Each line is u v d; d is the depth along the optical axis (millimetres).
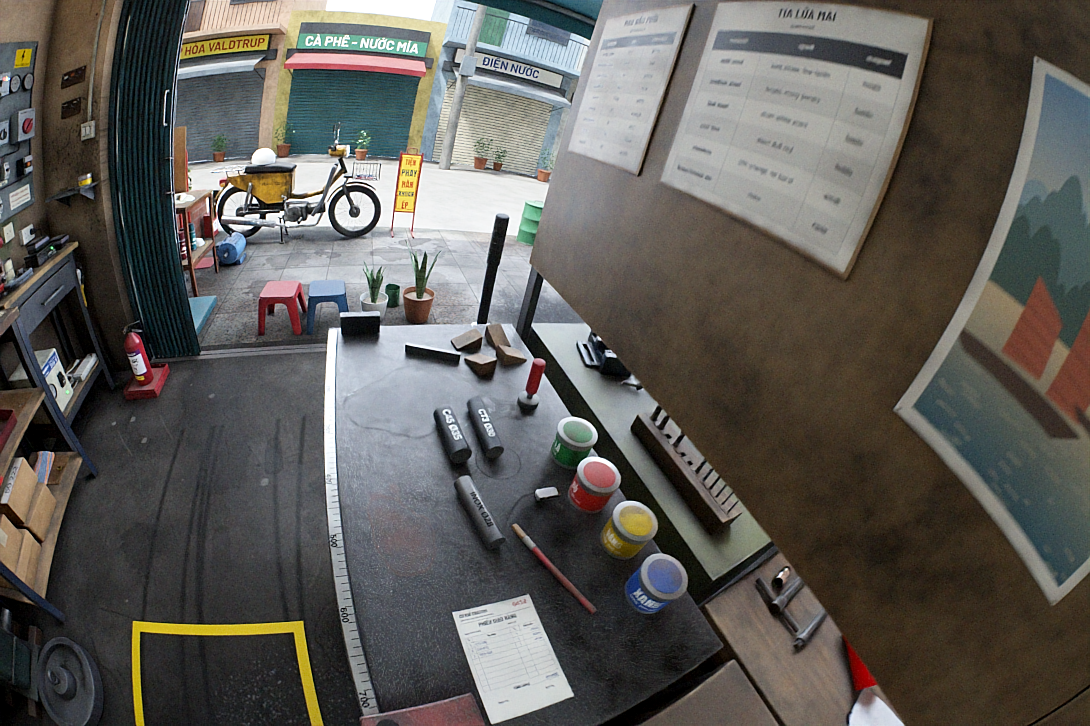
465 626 372
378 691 279
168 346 1436
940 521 200
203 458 1158
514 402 727
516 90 8304
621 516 494
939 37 120
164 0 444
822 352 318
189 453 1141
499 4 2190
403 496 495
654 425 714
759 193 356
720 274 426
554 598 431
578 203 684
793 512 347
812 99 269
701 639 411
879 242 250
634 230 556
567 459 611
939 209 189
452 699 271
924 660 174
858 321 280
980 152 136
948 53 121
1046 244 102
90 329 926
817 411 326
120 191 857
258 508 1115
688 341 482
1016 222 124
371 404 618
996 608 124
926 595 196
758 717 313
